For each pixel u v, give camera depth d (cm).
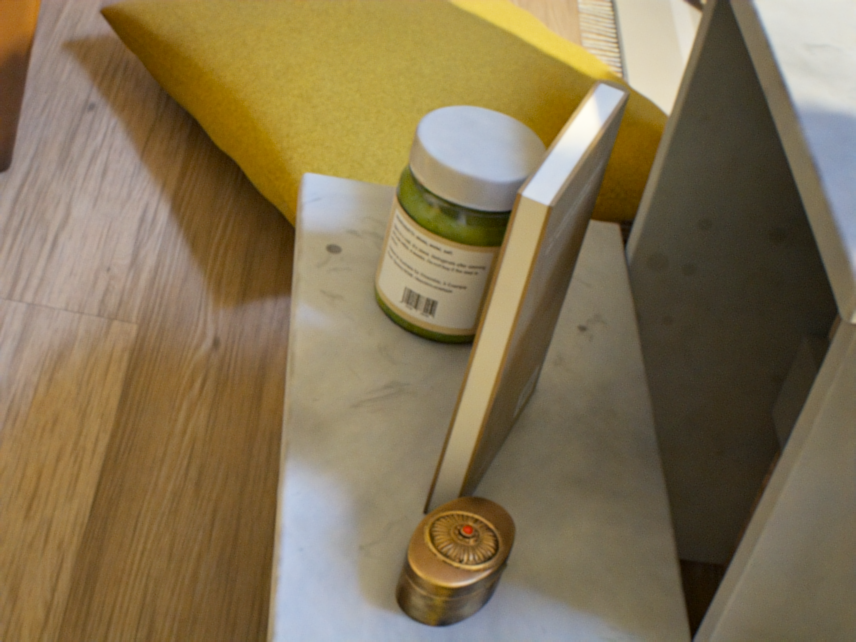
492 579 80.7
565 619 82.3
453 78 143.2
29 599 111.9
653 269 106.6
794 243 104.4
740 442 115.0
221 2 153.9
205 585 114.9
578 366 97.7
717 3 94.5
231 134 143.0
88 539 116.8
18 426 124.4
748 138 100.0
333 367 94.7
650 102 151.2
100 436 124.8
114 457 123.3
